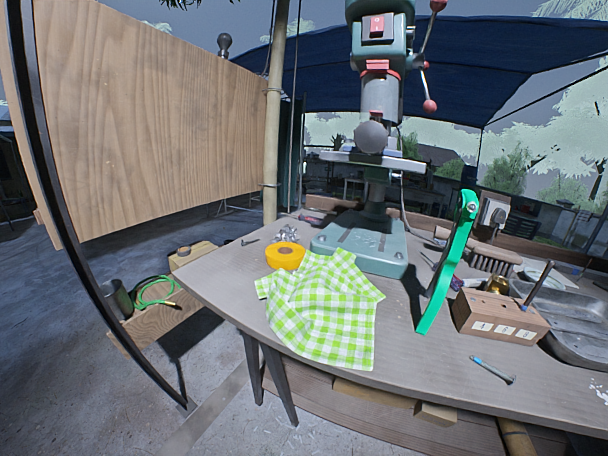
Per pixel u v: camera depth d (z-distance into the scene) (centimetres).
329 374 58.4
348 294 21.2
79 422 30.0
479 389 10.0
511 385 9.3
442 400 10.7
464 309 17.5
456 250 15.5
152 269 145.1
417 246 42.6
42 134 14.2
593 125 387.7
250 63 222.3
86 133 20.7
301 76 334.5
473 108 256.8
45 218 17.2
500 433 26.3
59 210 19.1
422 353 15.4
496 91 191.2
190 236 225.7
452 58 156.6
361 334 18.8
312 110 482.2
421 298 24.3
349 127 1574.2
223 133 55.3
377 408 43.7
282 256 32.0
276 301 20.1
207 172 54.2
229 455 38.1
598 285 18.7
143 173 34.9
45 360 42.2
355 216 52.3
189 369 69.2
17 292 67.4
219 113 50.9
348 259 30.8
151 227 245.3
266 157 74.7
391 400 42.4
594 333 10.0
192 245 68.0
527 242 36.9
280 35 53.7
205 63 38.8
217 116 50.6
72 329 63.4
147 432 37.1
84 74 16.7
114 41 18.3
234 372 73.4
